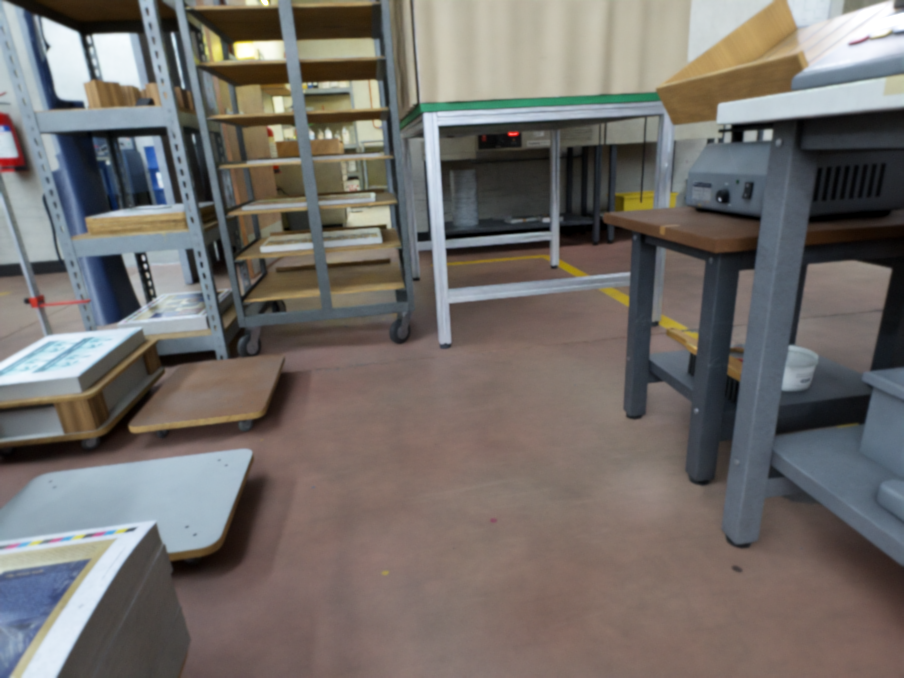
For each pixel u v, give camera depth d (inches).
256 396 61.75
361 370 75.62
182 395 63.21
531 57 70.33
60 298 131.17
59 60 297.96
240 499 48.01
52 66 298.36
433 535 42.04
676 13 71.00
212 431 60.67
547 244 165.39
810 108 25.70
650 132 150.43
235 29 78.69
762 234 32.61
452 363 76.20
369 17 76.40
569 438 54.84
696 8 168.54
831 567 36.70
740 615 33.44
